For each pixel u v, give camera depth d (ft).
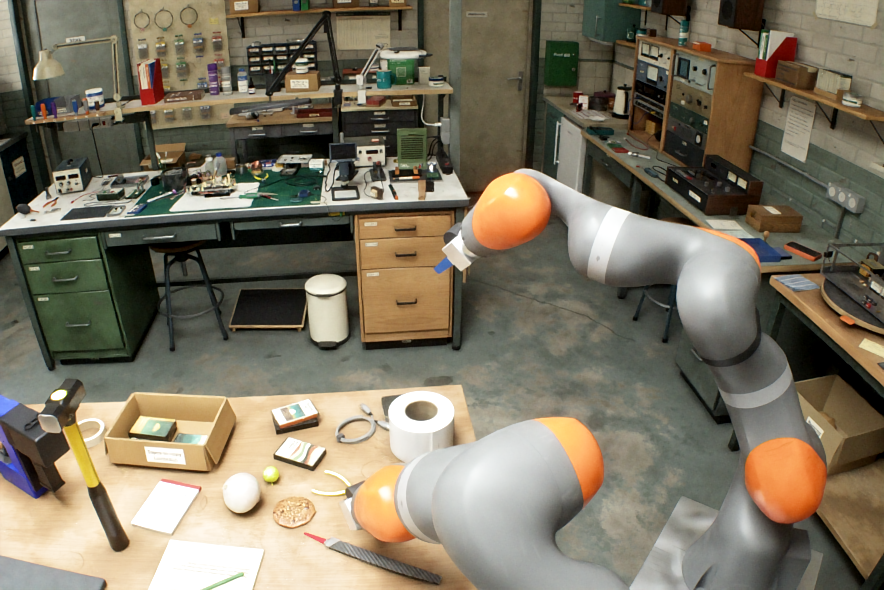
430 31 15.812
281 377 10.245
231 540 4.098
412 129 10.539
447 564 3.957
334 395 5.569
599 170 14.425
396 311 10.442
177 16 14.519
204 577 3.786
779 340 8.351
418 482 2.705
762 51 8.922
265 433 5.104
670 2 11.672
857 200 7.777
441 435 4.698
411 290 10.283
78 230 9.146
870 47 7.249
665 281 3.512
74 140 16.048
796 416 3.309
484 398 9.760
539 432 2.246
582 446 2.249
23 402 9.455
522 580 2.017
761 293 7.908
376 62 15.803
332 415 5.323
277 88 10.384
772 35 8.645
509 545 2.025
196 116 15.835
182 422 5.185
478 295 12.700
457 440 5.044
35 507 4.232
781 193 9.776
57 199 10.005
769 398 3.280
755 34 9.928
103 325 9.966
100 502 3.716
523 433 2.246
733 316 3.009
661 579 4.274
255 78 15.640
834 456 6.912
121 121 10.031
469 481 2.092
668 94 11.496
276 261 14.150
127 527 4.141
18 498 4.295
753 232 8.522
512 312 12.097
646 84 12.486
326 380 10.182
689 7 11.970
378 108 14.594
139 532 4.109
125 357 10.523
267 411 5.359
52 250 9.217
